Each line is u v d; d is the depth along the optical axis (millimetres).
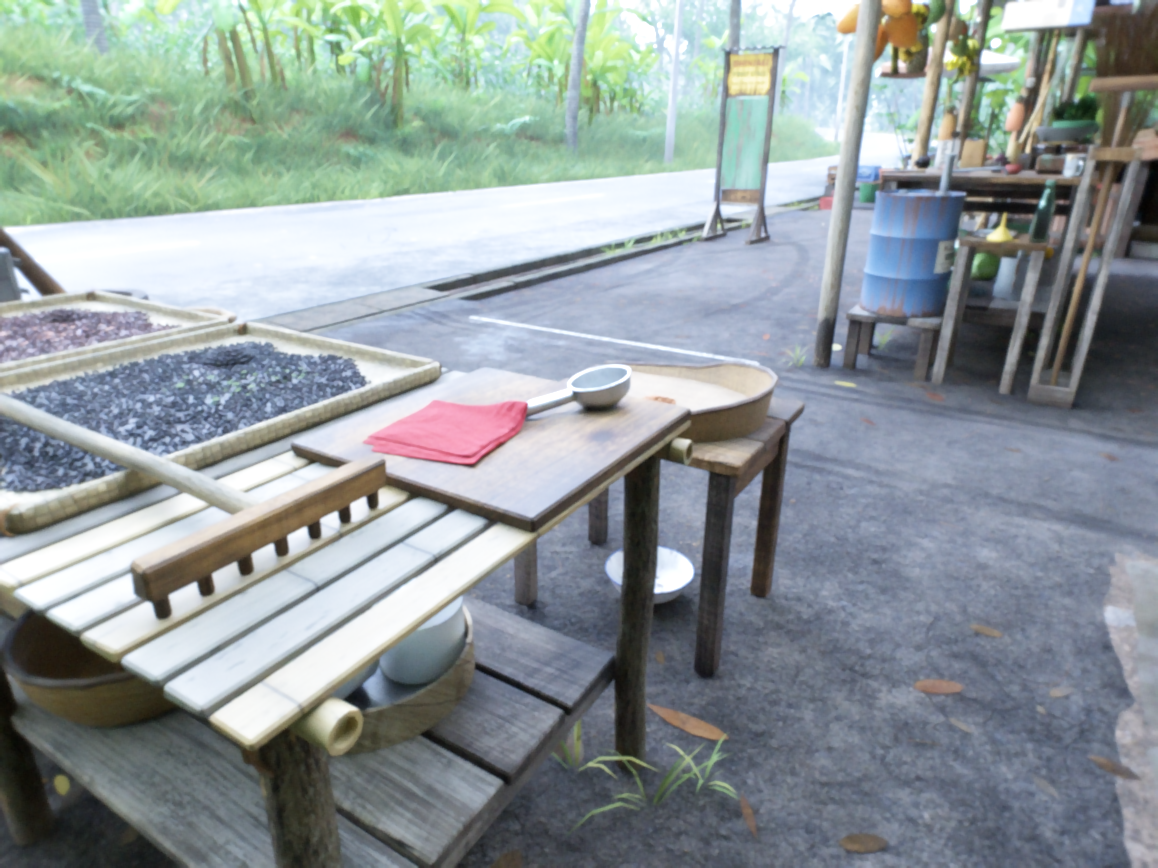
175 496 827
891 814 1161
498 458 869
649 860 1085
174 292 4575
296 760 563
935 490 2217
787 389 3096
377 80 14089
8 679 1118
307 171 12322
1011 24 6342
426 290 4701
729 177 7372
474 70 20936
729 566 1820
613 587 1734
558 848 1102
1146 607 1666
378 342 3756
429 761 970
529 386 1119
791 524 2019
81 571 676
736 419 1346
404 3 13282
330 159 12969
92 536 734
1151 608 1662
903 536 1962
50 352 1306
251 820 888
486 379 1150
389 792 925
